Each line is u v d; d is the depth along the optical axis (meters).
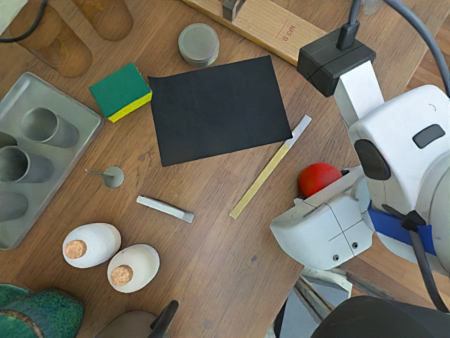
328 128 0.379
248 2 0.388
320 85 0.189
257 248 0.357
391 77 0.389
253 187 0.365
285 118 0.379
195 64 0.381
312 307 0.569
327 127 0.379
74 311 0.300
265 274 0.353
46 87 0.383
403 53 0.394
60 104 0.380
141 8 0.401
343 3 0.404
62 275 0.352
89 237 0.290
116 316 0.346
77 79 0.387
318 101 0.384
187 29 0.371
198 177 0.369
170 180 0.368
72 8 0.401
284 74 0.389
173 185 0.368
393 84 0.387
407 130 0.153
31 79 0.383
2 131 0.374
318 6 0.403
